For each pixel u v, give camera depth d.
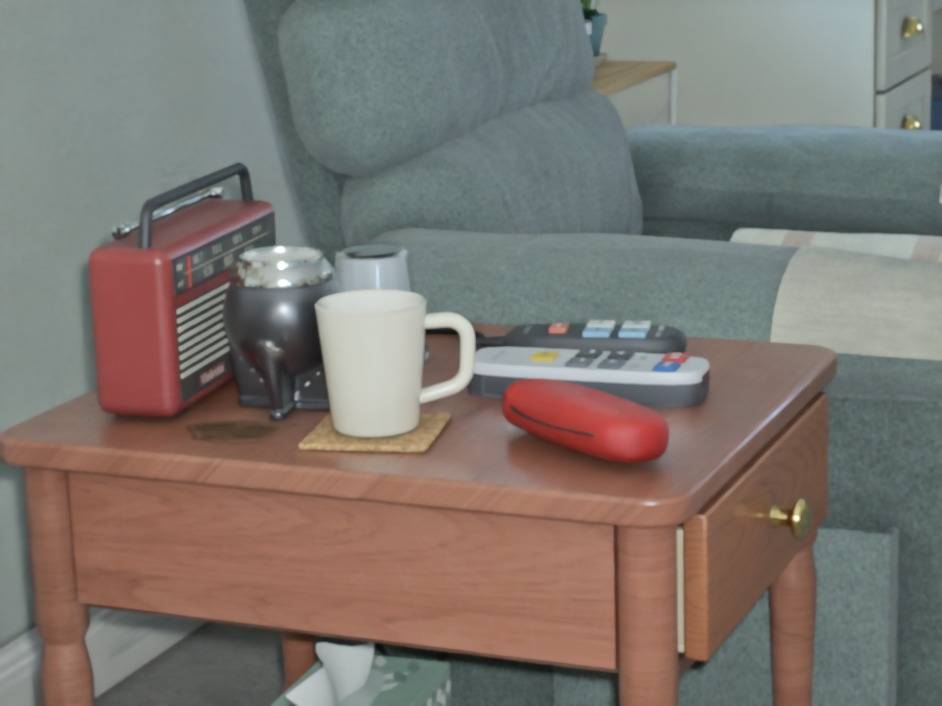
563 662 1.572
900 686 2.033
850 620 1.991
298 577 1.642
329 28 2.228
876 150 2.675
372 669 2.007
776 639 1.920
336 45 2.224
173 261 1.690
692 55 4.058
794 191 2.693
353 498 1.579
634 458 1.544
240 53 3.015
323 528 1.624
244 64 3.028
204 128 2.939
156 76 2.820
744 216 2.743
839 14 3.936
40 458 1.675
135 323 1.697
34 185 2.587
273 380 1.701
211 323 1.759
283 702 1.939
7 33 2.519
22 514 2.608
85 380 2.713
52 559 1.713
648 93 4.107
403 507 1.594
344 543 1.620
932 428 1.965
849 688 2.006
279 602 1.653
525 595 1.572
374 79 2.236
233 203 1.870
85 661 1.746
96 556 1.708
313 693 1.874
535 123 2.494
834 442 2.003
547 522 1.552
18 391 2.584
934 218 2.641
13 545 2.595
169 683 2.794
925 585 2.002
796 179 2.695
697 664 2.060
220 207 1.853
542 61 2.546
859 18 3.924
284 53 2.260
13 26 2.528
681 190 2.750
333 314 1.611
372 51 2.233
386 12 2.244
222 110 2.980
